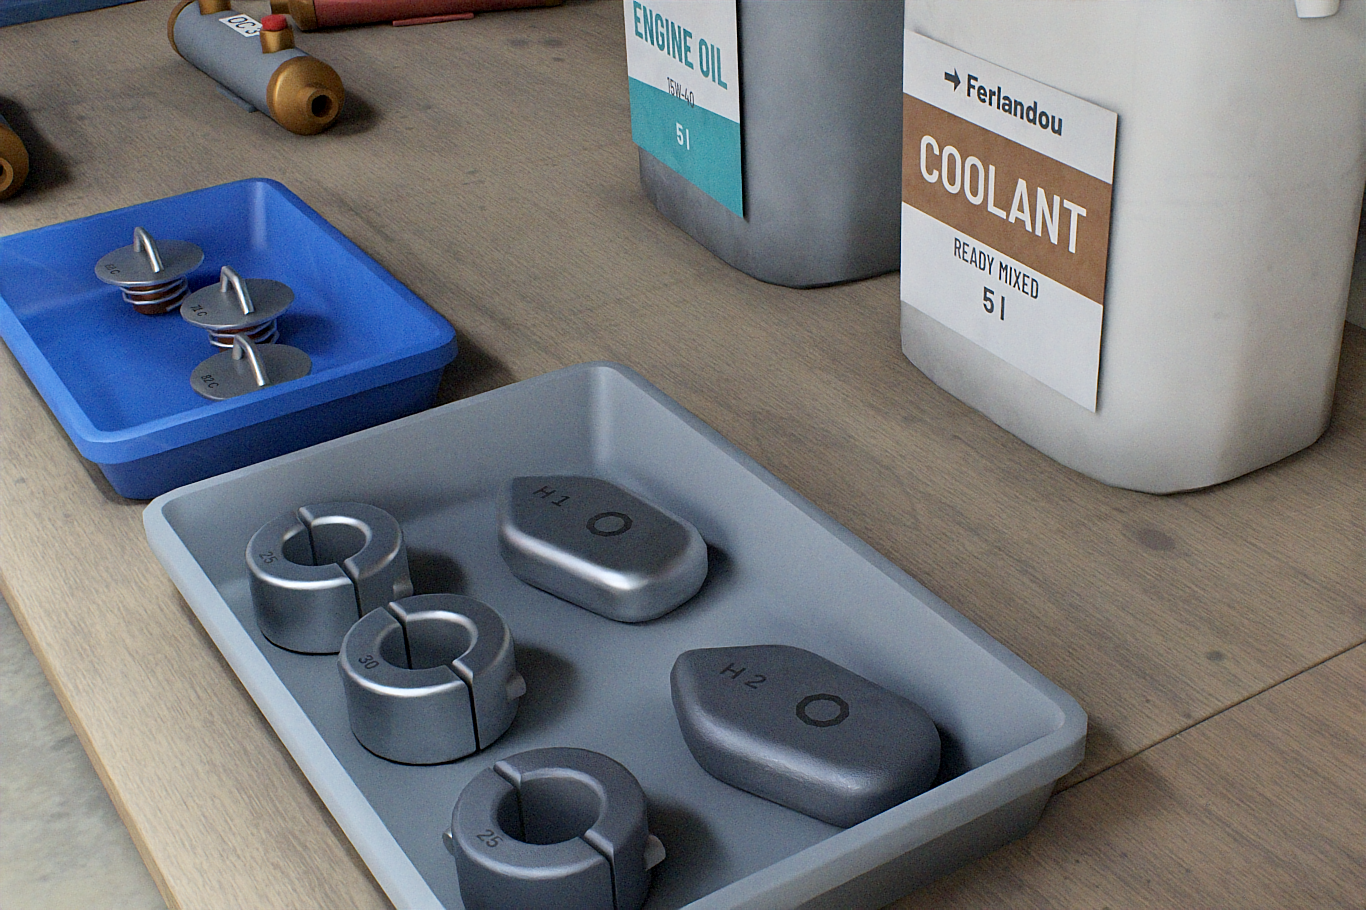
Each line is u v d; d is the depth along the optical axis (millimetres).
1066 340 747
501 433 765
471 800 556
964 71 754
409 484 749
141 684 674
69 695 670
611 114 1182
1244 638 670
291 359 834
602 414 785
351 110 1209
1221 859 572
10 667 1028
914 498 763
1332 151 705
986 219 770
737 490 708
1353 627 673
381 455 740
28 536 766
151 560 746
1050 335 755
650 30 974
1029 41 713
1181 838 581
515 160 1118
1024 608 692
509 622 693
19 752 962
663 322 916
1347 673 650
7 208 1085
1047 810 595
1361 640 667
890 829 524
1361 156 722
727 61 901
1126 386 735
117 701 665
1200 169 681
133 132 1190
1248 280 711
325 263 935
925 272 821
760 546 700
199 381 819
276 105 1148
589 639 681
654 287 952
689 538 693
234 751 638
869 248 937
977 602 697
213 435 774
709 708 603
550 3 1383
